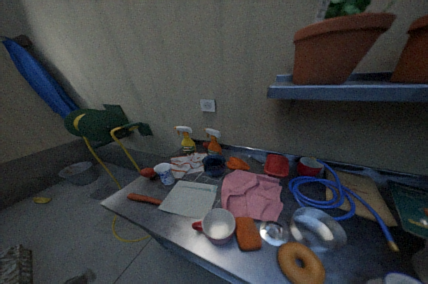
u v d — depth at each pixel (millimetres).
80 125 855
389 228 399
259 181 587
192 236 397
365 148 568
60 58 968
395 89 271
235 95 643
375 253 346
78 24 736
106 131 997
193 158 731
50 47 937
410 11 339
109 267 883
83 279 834
